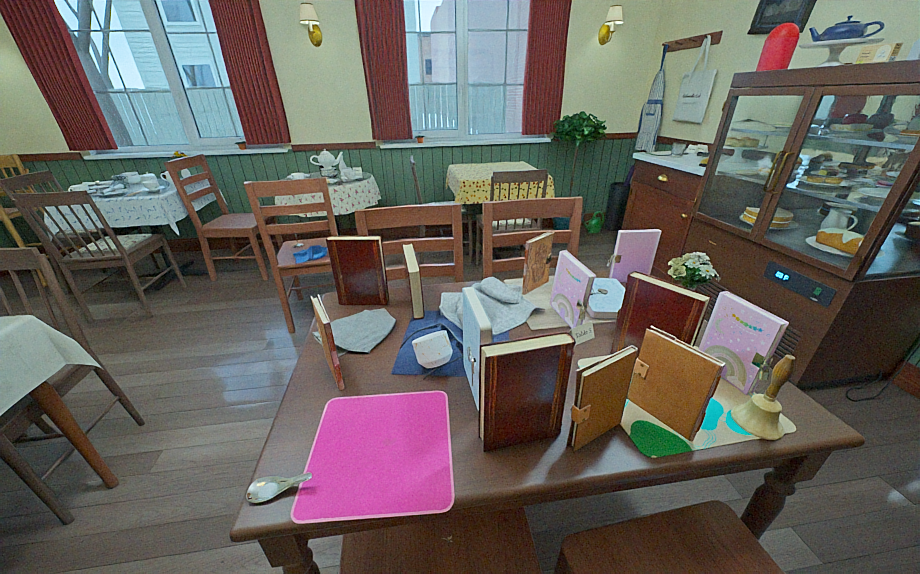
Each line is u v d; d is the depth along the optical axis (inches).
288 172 132.49
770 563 29.03
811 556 44.89
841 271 58.31
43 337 44.18
